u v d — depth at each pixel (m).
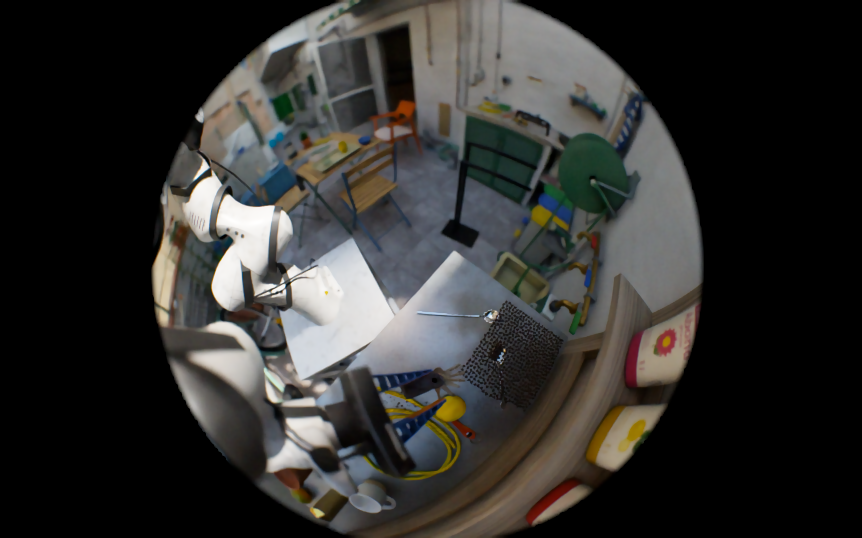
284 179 2.095
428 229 1.636
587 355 0.276
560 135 1.042
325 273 0.591
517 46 0.609
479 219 1.675
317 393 1.000
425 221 1.681
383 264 1.490
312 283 0.434
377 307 0.541
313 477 0.190
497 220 1.666
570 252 0.840
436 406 0.225
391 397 0.349
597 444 0.056
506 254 1.034
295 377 1.042
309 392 0.996
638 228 0.277
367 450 0.098
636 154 0.288
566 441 0.081
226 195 0.166
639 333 0.104
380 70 1.764
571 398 0.255
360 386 0.135
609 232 0.486
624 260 0.325
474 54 0.934
